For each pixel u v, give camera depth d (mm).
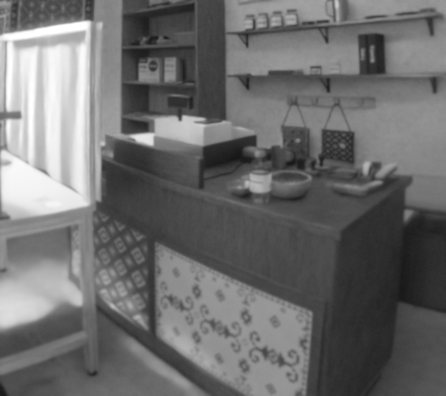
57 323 1713
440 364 1233
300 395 954
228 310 1216
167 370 1405
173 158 1516
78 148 1661
